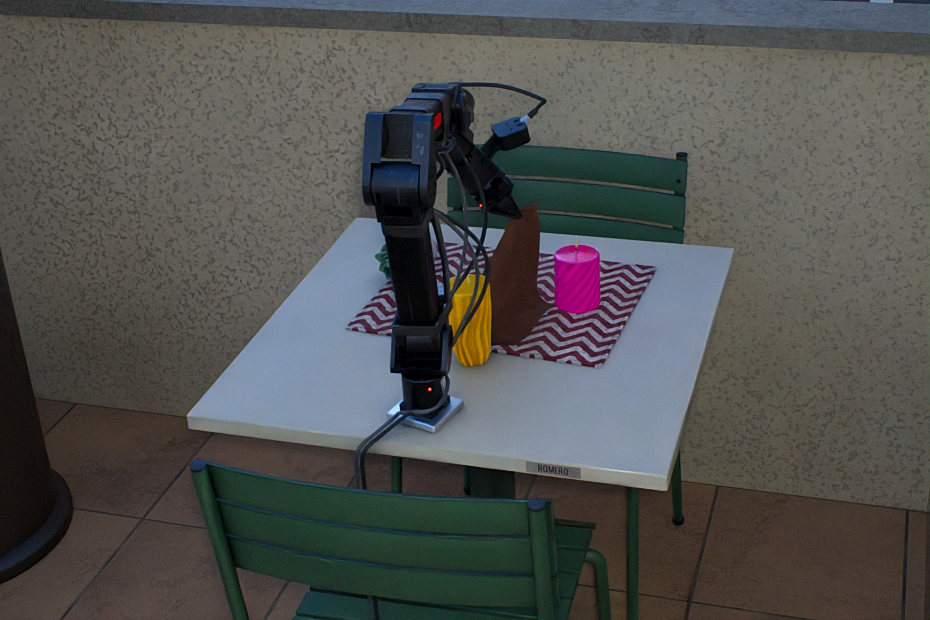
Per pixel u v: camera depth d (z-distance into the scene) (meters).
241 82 2.955
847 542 2.890
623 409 1.988
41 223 3.286
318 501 1.741
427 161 1.757
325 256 2.472
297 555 1.822
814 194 2.708
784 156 2.690
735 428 3.006
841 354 2.852
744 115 2.674
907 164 2.628
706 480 3.090
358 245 2.506
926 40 2.497
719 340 2.917
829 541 2.895
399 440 1.945
